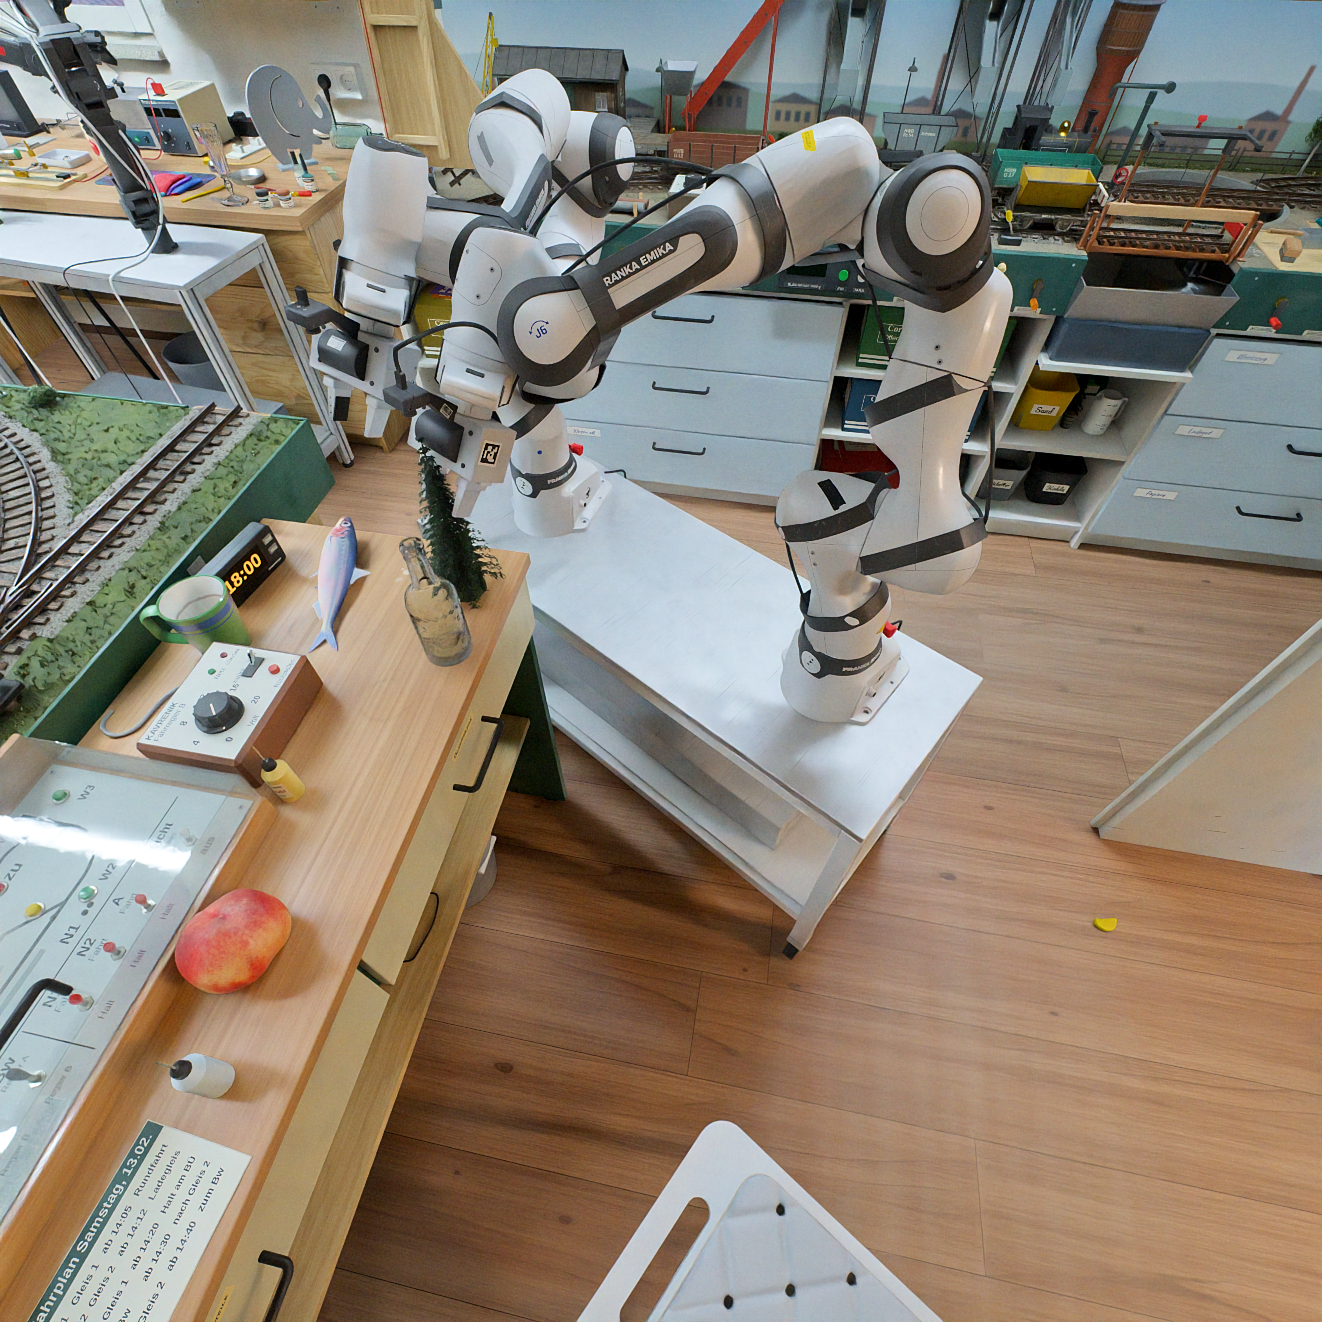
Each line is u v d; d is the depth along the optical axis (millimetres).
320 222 2003
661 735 1413
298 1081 626
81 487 1075
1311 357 1655
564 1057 1338
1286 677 1134
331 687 898
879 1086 1307
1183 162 1961
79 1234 558
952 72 1905
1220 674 1907
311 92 2235
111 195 1981
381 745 843
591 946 1466
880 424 795
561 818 1648
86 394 1233
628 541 1358
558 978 1427
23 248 1869
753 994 1407
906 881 1551
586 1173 1226
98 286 1814
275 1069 631
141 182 1720
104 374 2524
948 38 1854
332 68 2139
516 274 747
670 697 1126
